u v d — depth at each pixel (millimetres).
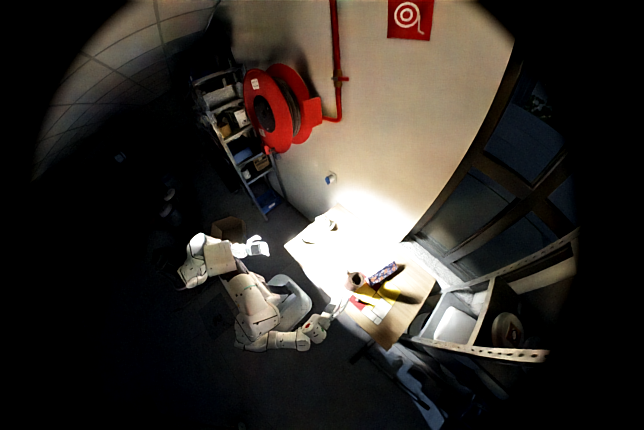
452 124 307
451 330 491
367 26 258
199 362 1218
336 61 423
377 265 904
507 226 315
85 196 2712
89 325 1059
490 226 395
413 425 516
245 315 404
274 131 867
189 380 1049
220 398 947
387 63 328
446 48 163
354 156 793
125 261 2366
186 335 1433
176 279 1968
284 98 588
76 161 1430
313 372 1134
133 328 1420
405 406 696
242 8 406
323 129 834
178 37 638
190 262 598
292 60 586
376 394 870
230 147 1605
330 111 695
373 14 210
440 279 718
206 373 1136
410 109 394
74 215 2085
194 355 1271
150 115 2974
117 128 2357
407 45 235
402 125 463
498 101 167
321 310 1535
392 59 305
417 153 487
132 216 3501
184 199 2873
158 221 2934
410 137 469
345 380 1033
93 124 957
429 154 445
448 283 677
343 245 1029
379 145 616
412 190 614
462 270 642
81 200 2208
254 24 489
